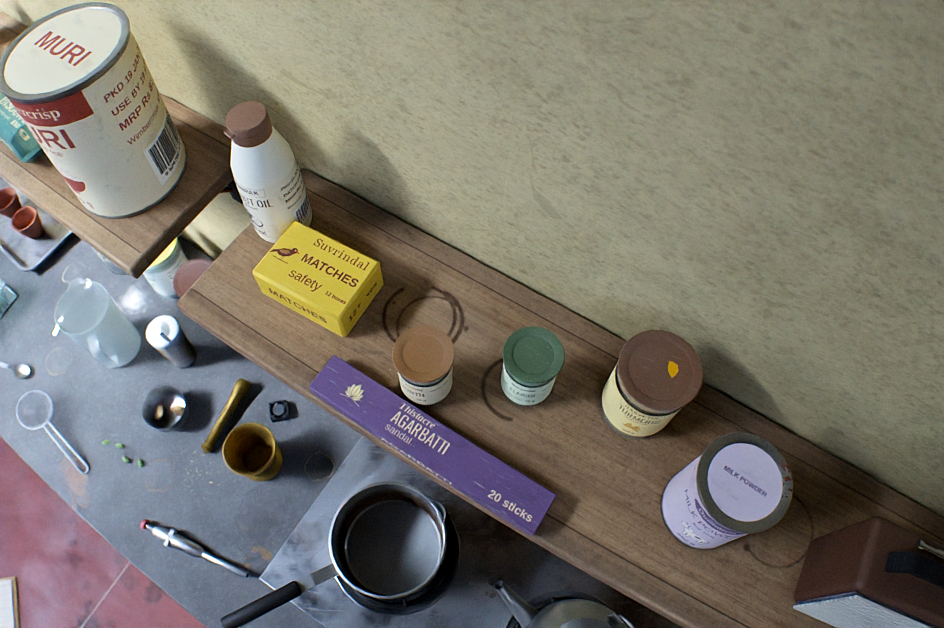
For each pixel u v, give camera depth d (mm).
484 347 646
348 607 921
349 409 592
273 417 1125
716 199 444
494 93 487
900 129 319
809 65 325
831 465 591
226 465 1093
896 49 287
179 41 685
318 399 615
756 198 422
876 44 292
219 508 1056
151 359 1184
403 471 1026
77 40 577
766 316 508
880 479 587
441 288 676
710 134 403
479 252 688
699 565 547
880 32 286
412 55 502
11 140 709
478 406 616
